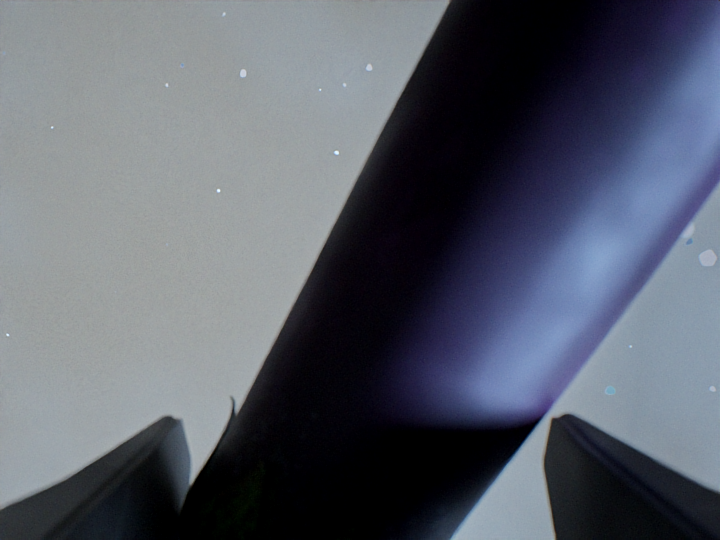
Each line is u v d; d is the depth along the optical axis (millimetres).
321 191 293
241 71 291
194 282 301
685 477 98
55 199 303
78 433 311
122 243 302
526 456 295
